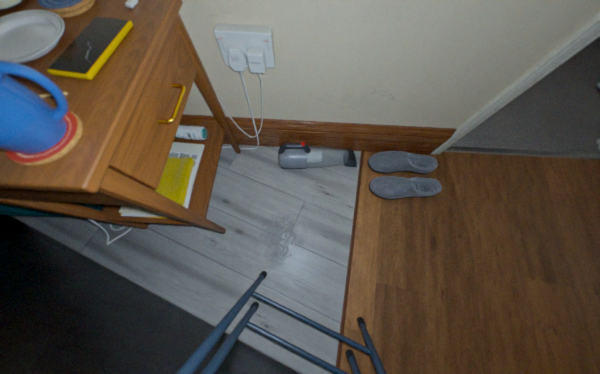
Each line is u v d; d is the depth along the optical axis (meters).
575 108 1.023
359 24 0.447
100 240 0.753
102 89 0.290
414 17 0.429
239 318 0.665
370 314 0.674
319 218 0.794
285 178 0.857
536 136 0.955
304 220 0.790
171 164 0.640
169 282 0.703
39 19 0.330
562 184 0.862
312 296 0.692
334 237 0.767
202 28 0.473
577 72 1.121
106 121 0.269
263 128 0.796
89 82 0.295
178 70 0.416
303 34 0.473
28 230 0.682
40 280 0.461
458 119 0.711
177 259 0.731
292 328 0.657
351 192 0.837
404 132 0.773
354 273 0.721
